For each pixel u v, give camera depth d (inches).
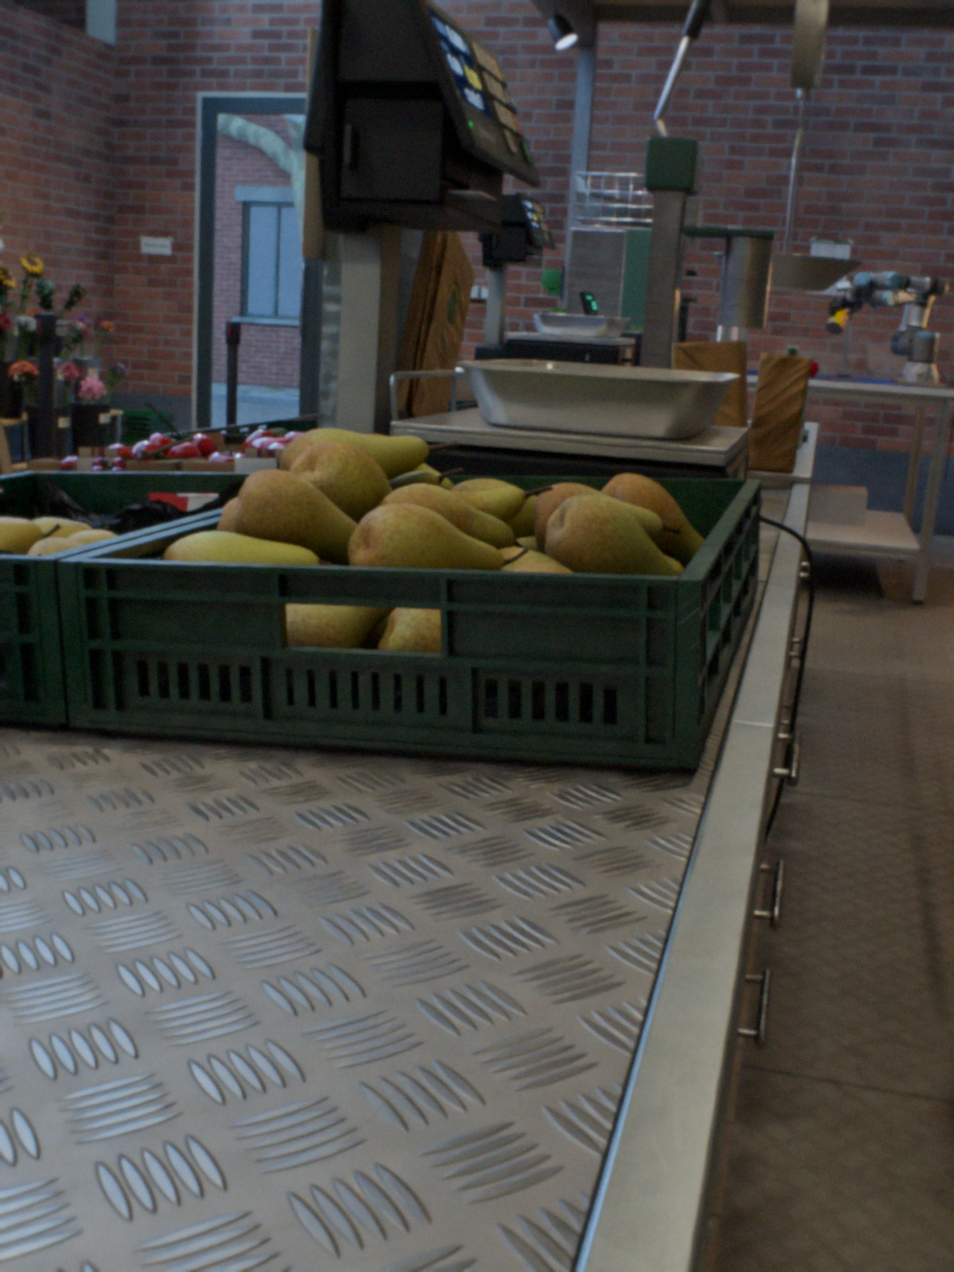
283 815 27.73
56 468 85.84
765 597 48.97
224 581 31.85
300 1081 17.50
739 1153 65.71
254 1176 15.44
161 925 22.39
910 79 281.59
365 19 52.27
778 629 43.57
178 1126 16.47
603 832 26.52
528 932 21.98
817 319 296.64
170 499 68.93
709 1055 17.25
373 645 35.52
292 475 37.29
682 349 80.66
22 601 33.64
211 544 35.90
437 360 77.11
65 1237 14.35
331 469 39.44
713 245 298.91
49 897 23.59
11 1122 16.56
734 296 101.88
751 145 292.47
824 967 86.25
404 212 54.56
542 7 223.07
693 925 21.10
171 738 33.39
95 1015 19.31
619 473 55.50
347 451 39.82
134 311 337.28
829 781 123.66
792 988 83.17
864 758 131.29
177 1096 17.16
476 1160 15.72
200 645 32.07
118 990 20.08
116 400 343.45
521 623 30.16
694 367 80.76
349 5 52.31
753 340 301.02
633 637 29.56
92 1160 15.76
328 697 31.78
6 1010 19.46
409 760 31.39
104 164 325.85
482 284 313.74
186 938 21.88
